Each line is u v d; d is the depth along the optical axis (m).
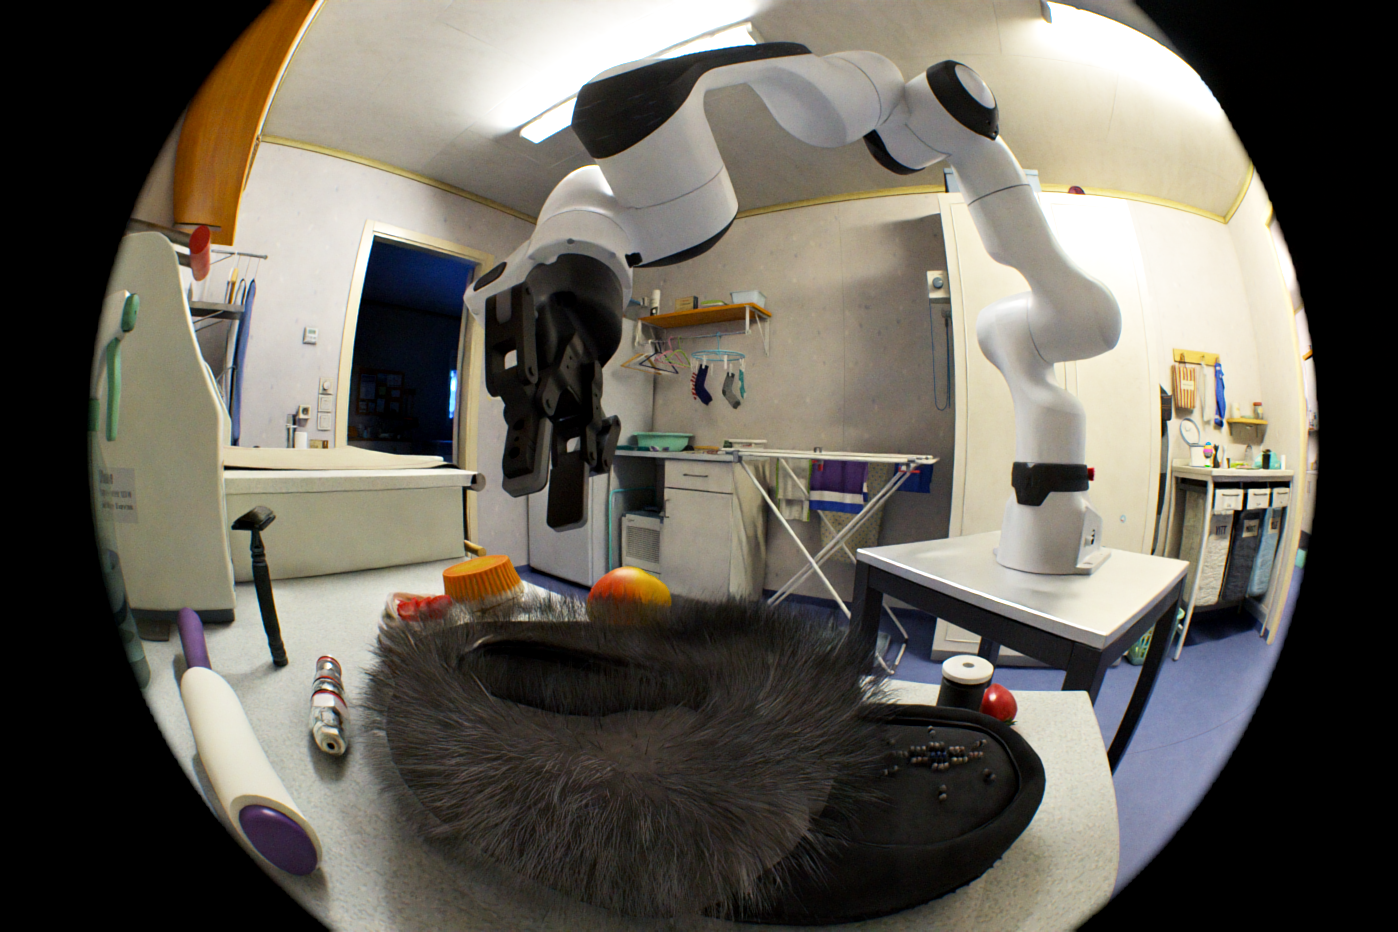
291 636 0.215
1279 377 0.726
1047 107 1.218
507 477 0.204
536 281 0.276
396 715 0.109
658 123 0.273
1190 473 1.265
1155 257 1.491
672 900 0.065
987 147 0.434
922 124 0.428
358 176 1.750
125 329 0.061
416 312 4.961
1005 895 0.065
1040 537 0.478
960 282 1.690
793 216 2.705
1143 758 0.613
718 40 1.259
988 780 0.100
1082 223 1.353
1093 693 0.265
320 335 1.752
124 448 0.097
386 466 0.504
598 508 2.783
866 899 0.071
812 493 2.176
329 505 0.364
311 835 0.057
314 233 1.607
